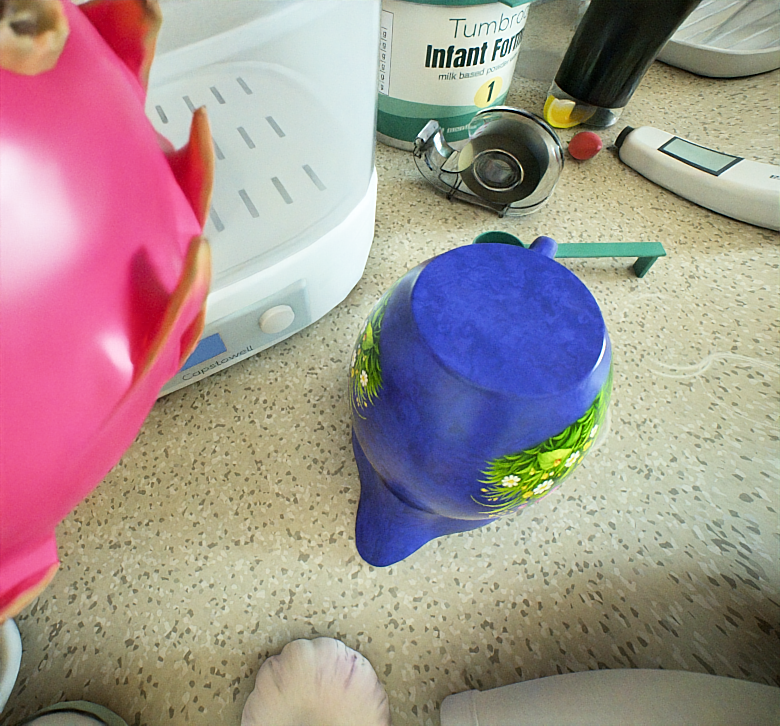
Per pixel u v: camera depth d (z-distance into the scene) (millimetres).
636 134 334
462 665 183
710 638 188
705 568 198
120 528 230
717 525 206
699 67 401
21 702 195
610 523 208
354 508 226
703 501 211
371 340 165
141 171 51
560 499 217
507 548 208
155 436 258
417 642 189
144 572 217
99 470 55
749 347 252
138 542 226
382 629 194
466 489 149
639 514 209
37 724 170
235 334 236
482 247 162
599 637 186
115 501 239
